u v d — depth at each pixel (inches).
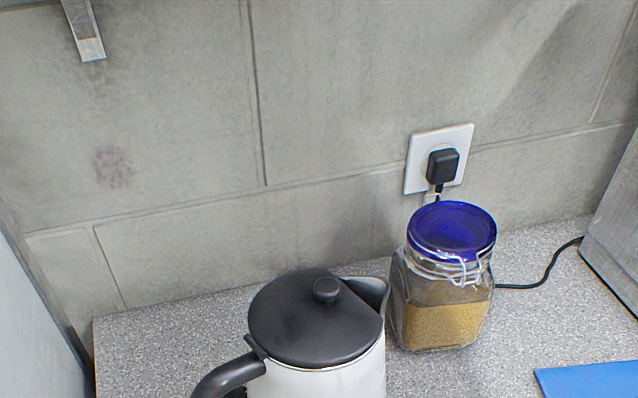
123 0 19.54
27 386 21.74
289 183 27.29
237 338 29.28
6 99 21.17
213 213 27.44
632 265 27.45
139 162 24.43
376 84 24.18
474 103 26.05
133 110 22.61
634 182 26.14
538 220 33.29
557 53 25.04
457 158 26.76
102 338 29.87
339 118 25.03
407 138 26.68
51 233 26.33
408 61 23.70
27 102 21.43
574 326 28.40
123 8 19.73
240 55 21.91
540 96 26.59
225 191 26.62
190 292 31.24
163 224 27.26
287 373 17.55
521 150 28.86
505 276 30.90
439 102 25.58
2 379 19.48
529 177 30.45
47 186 24.30
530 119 27.49
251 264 30.67
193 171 25.39
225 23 20.88
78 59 20.67
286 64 22.60
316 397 18.07
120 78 21.53
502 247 32.37
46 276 28.06
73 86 21.36
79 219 25.95
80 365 30.51
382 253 32.39
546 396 25.38
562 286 30.17
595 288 29.93
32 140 22.60
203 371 28.06
